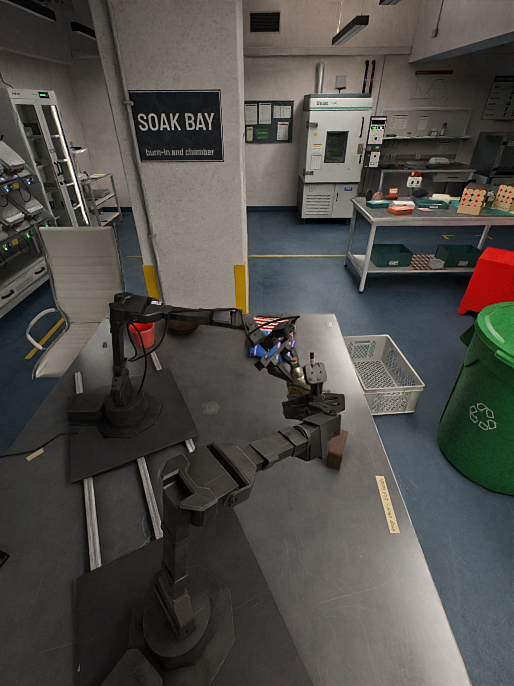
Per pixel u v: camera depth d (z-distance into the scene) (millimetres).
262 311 3449
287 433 604
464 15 3950
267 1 5027
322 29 5203
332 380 1309
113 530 848
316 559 791
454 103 5734
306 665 641
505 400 1540
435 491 1824
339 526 853
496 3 3421
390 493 925
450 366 2699
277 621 675
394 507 892
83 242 1999
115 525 859
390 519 866
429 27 4755
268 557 795
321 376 747
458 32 4069
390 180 6444
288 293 3779
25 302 3645
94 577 741
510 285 2980
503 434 1611
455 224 3311
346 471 981
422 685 618
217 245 1579
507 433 1595
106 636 658
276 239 5331
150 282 1689
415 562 784
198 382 1305
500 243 5105
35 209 3786
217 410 1183
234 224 1521
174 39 1156
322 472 979
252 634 659
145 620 613
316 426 641
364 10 5075
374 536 832
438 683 620
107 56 1184
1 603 725
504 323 1628
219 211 1489
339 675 629
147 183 1424
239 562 763
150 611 624
